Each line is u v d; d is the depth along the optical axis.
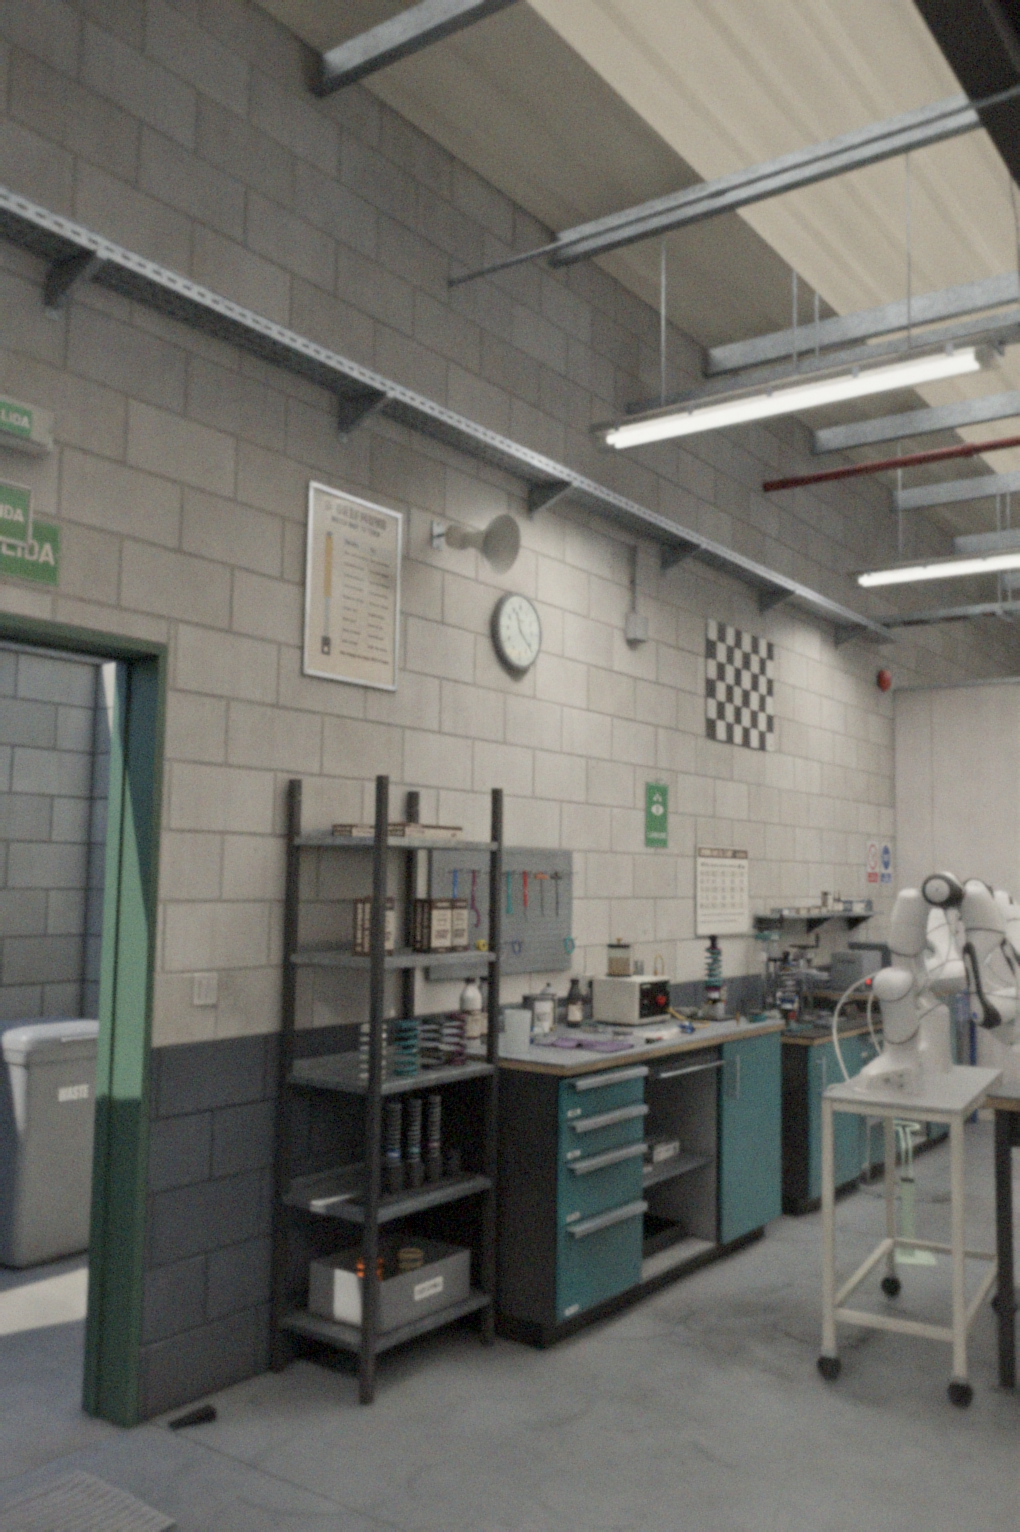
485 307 4.829
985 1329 4.187
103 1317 3.415
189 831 3.571
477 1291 3.996
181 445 3.596
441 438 4.458
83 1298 4.331
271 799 3.828
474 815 4.653
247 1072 3.709
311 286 4.055
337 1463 3.153
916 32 4.013
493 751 4.764
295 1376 3.693
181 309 3.472
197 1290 3.529
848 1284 3.997
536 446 5.080
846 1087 3.964
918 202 4.975
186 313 3.496
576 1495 3.011
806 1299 4.456
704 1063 4.724
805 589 6.813
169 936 3.496
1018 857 7.943
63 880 5.396
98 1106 3.502
